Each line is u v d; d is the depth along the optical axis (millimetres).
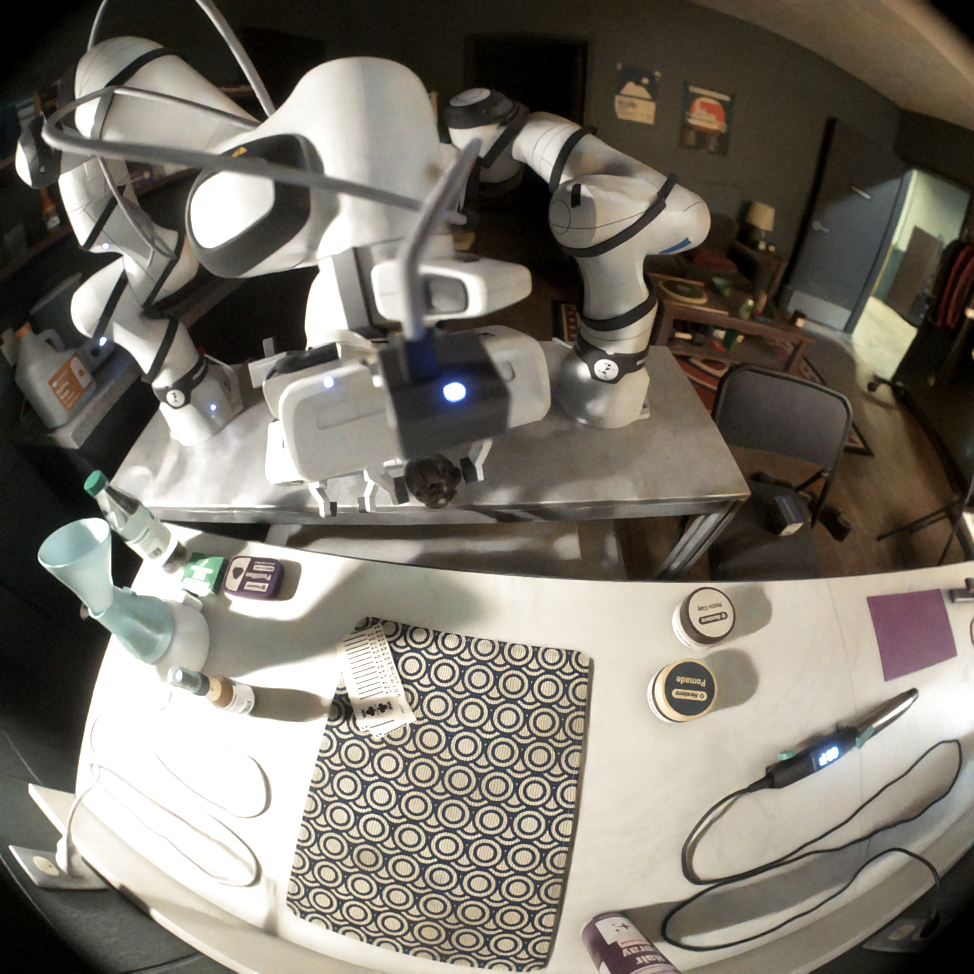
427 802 298
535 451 588
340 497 528
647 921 192
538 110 4476
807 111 1507
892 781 221
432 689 381
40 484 637
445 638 421
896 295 4072
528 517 557
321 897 205
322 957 142
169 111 129
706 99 1763
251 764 301
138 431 692
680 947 155
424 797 301
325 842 253
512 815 291
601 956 134
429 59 1762
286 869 222
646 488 542
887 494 1498
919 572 434
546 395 284
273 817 264
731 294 1990
